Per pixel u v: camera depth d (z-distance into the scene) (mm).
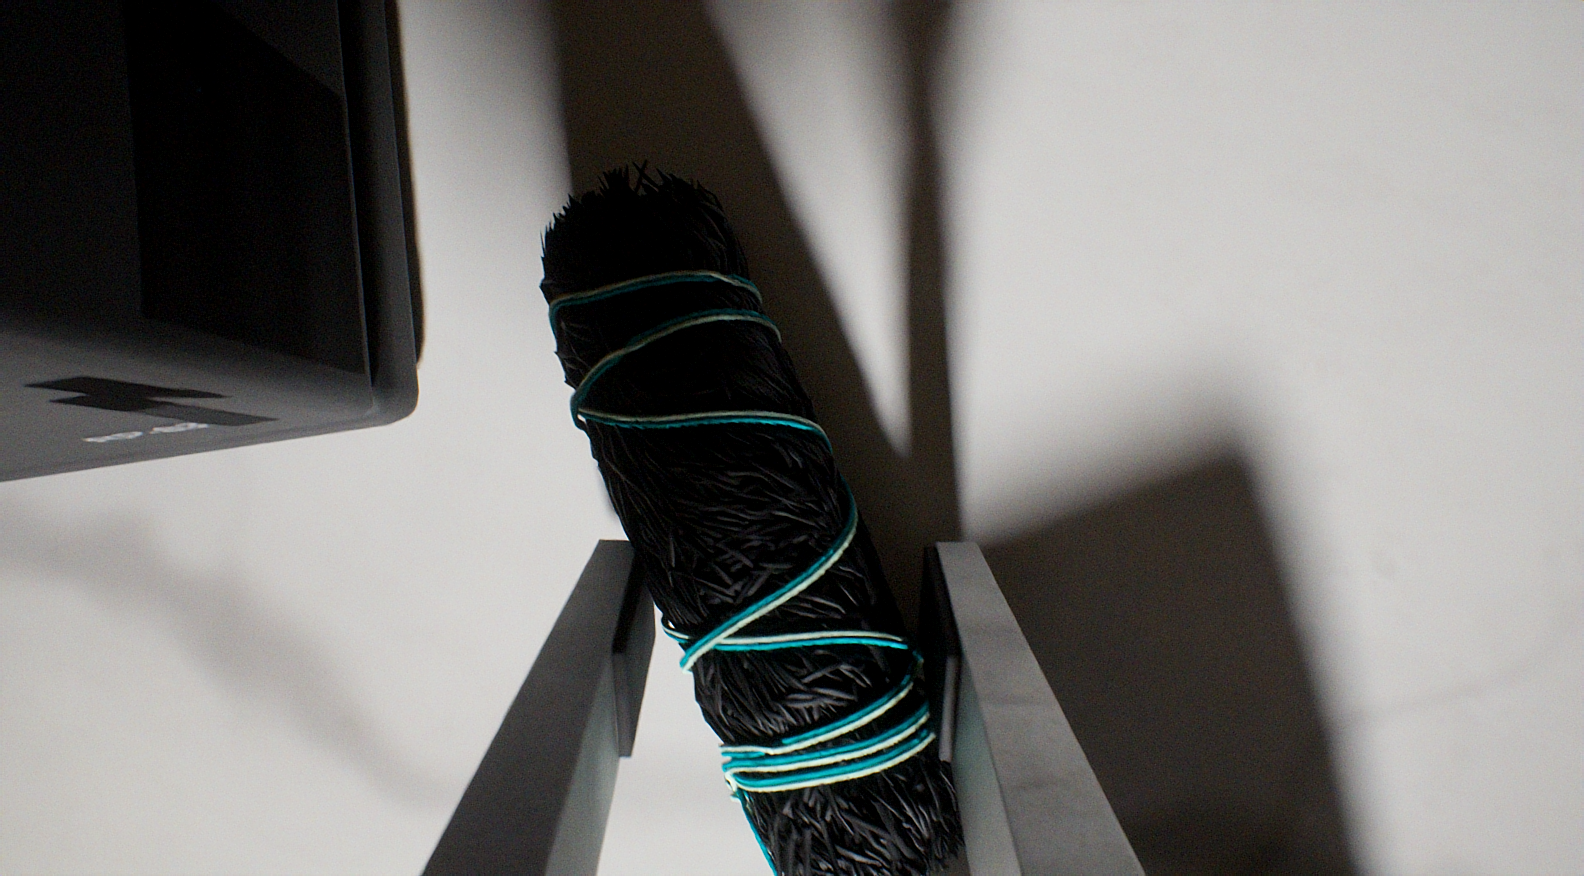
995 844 129
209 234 146
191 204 143
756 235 207
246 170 157
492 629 206
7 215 112
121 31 134
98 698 214
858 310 204
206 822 209
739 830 197
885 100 207
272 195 163
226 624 212
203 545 214
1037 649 194
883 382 202
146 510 216
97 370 129
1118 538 195
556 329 184
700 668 172
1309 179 196
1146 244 199
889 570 199
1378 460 191
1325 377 193
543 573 206
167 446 193
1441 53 196
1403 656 187
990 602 166
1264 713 189
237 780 209
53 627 216
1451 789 184
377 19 208
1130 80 202
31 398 139
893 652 174
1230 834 188
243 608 212
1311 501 191
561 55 215
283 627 211
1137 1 203
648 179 179
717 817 198
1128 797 190
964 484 199
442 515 209
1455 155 194
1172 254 198
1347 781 186
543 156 214
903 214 204
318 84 182
